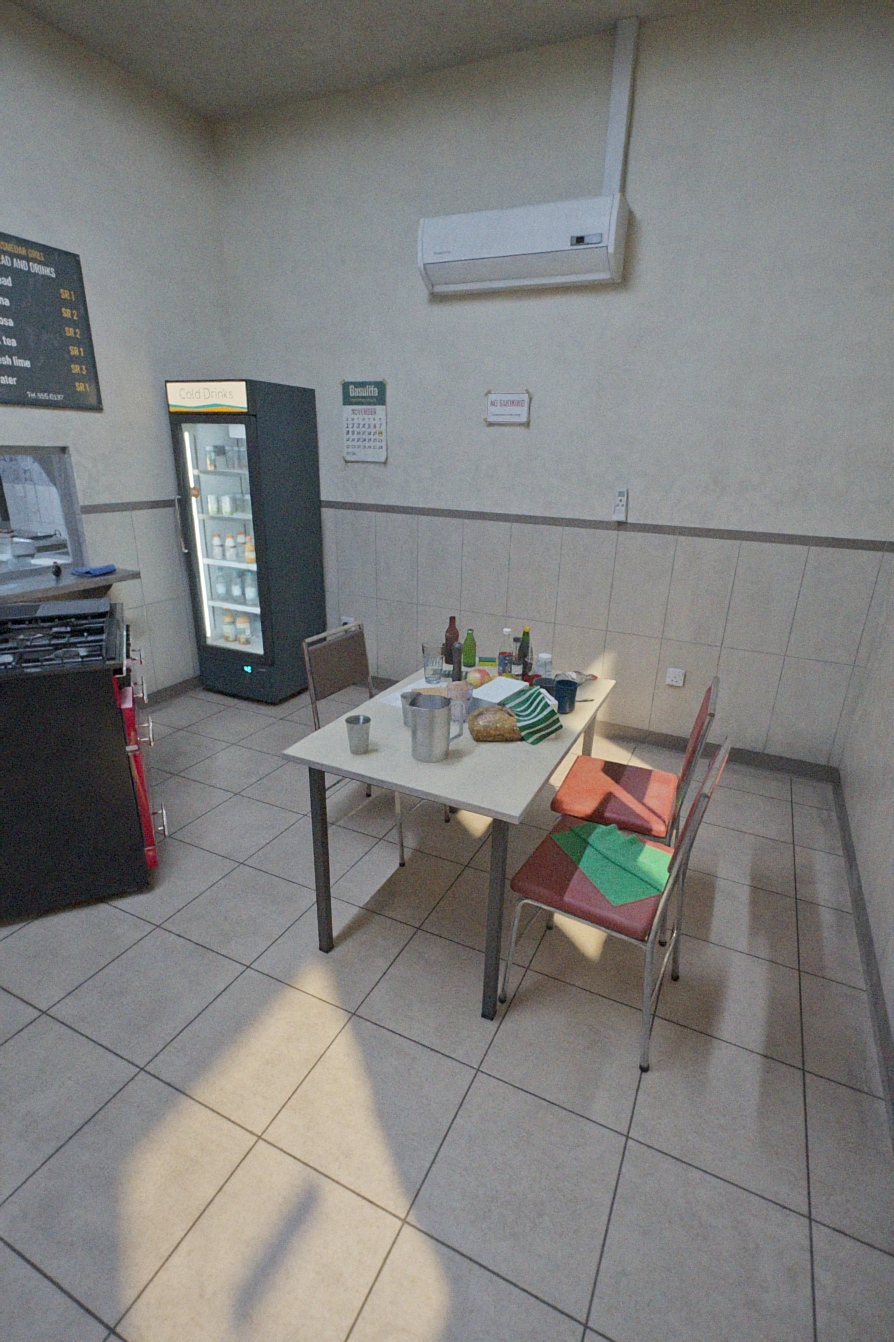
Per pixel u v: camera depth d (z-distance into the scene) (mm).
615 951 2139
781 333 2793
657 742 3617
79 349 3147
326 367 3777
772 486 2987
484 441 3508
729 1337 1209
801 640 3137
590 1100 1644
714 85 2633
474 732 1900
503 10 2618
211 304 3825
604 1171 1483
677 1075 1718
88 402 3234
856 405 2759
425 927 2219
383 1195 1421
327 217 3497
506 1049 1777
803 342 2770
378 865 2540
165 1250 1313
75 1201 1392
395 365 3592
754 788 3221
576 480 3361
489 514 3626
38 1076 1662
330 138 3360
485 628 3860
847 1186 1467
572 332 3150
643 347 3038
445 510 3734
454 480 3653
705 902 2387
